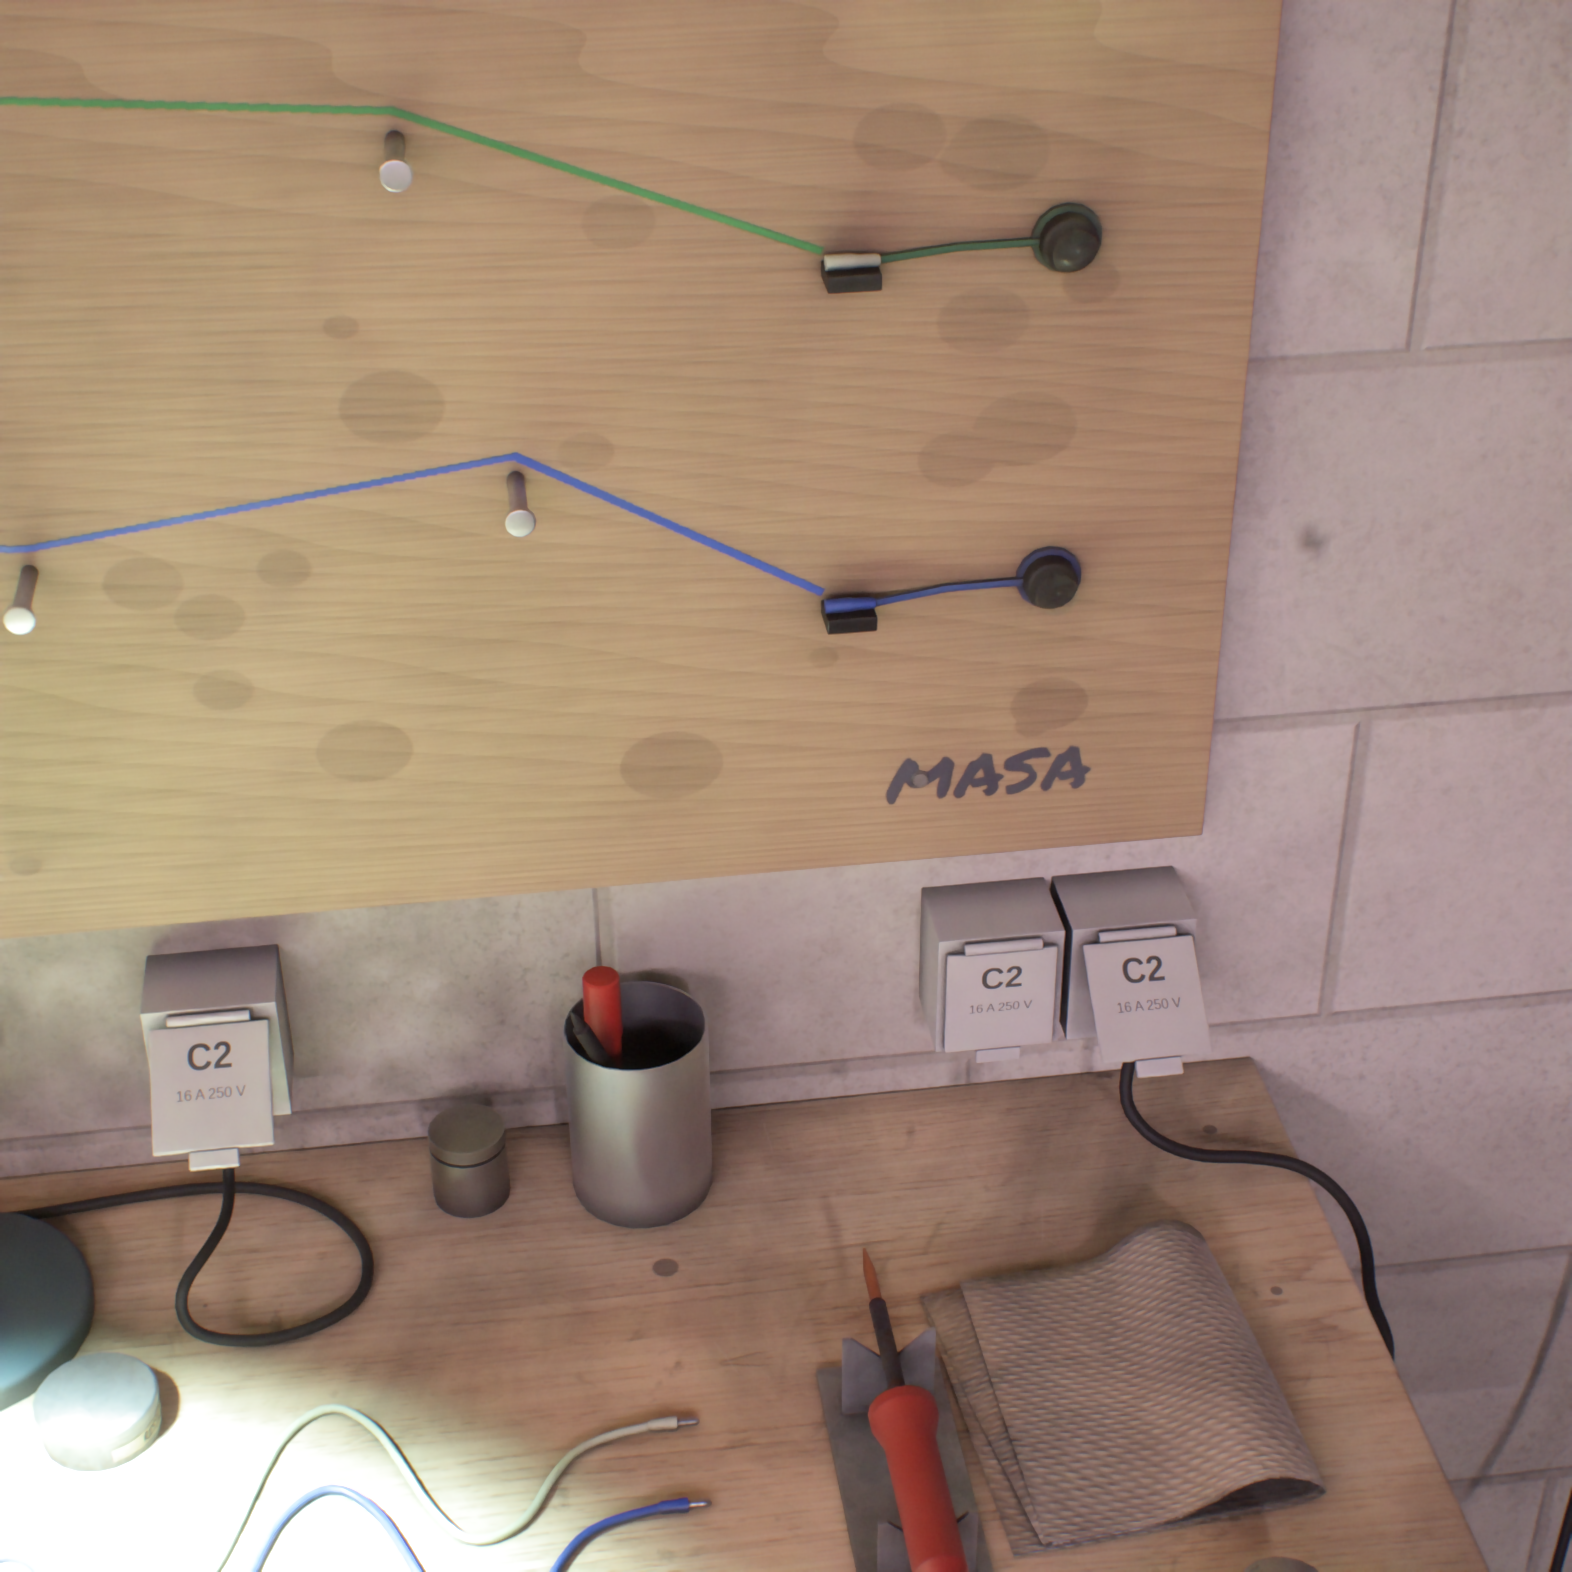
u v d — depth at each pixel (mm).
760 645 1226
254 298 1098
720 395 1153
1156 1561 1143
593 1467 1191
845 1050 1399
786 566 1205
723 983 1362
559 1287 1290
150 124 1051
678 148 1089
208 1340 1243
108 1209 1341
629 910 1328
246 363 1113
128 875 1245
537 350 1129
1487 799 1369
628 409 1150
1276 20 1095
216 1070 1253
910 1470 1123
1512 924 1418
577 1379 1238
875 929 1357
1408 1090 1475
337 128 1063
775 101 1083
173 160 1061
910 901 1351
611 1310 1277
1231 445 1204
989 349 1159
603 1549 1150
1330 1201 1514
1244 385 1188
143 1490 1181
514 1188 1353
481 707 1222
